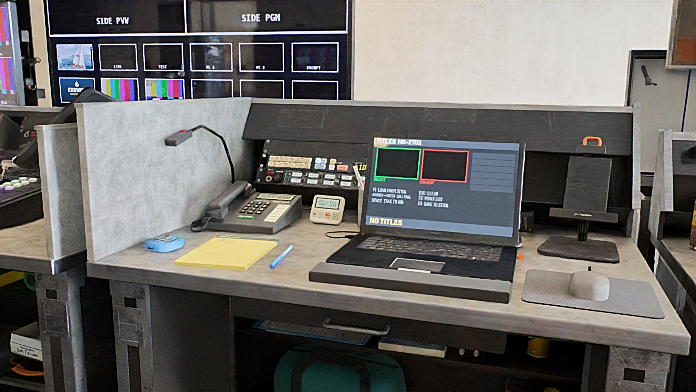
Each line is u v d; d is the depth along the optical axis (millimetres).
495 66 3388
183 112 1444
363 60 3612
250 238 1345
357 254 1213
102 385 1384
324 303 1040
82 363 1313
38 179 1605
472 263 1163
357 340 1550
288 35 2002
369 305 1015
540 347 1495
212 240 1325
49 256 1198
